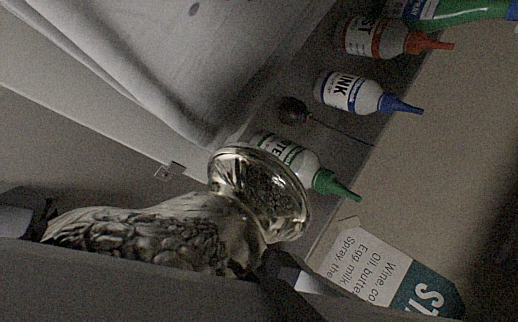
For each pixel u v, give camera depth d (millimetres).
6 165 204
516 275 370
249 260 112
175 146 292
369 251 464
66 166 233
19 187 73
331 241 501
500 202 412
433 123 510
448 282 398
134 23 193
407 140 518
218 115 279
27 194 71
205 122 271
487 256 392
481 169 442
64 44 182
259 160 137
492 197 420
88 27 168
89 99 216
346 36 430
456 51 552
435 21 451
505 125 454
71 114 211
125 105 238
